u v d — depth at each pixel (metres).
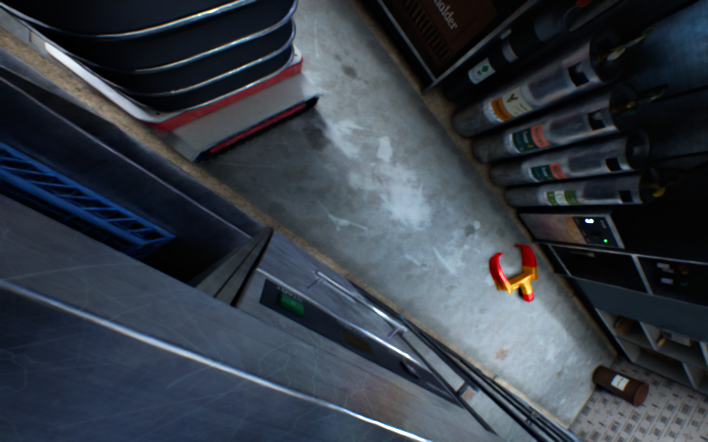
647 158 0.874
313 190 0.942
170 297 0.080
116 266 0.076
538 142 0.958
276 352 0.092
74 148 0.328
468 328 1.431
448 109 1.156
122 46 0.354
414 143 1.101
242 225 0.755
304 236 0.952
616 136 0.833
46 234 0.069
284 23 0.468
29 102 0.306
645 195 0.986
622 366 2.329
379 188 1.059
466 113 1.077
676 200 1.200
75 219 0.338
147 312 0.067
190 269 0.403
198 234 0.401
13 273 0.052
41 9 0.277
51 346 0.053
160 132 0.624
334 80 0.917
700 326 1.263
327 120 0.927
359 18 0.923
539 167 1.069
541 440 0.561
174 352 0.063
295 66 0.677
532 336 1.728
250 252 0.343
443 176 1.196
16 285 0.050
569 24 0.691
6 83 0.297
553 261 1.685
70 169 0.330
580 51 0.663
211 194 0.709
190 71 0.458
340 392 0.097
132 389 0.060
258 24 0.438
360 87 0.962
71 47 0.346
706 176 1.039
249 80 0.581
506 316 1.568
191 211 0.393
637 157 0.908
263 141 0.846
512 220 1.460
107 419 0.059
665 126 0.982
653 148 1.073
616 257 1.555
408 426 0.109
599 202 1.023
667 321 1.404
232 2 0.361
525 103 0.860
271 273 0.294
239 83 0.571
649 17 0.775
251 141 0.831
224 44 0.428
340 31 0.901
